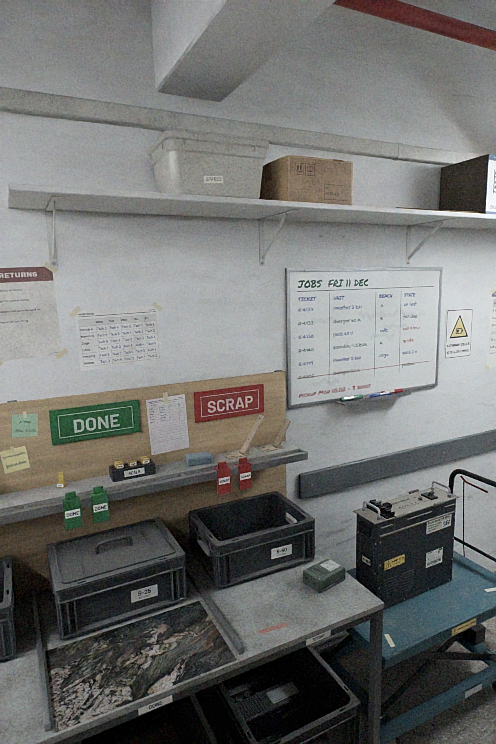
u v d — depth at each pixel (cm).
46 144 155.0
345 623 151.2
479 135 239.5
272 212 175.9
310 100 194.9
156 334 180.0
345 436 228.4
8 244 154.2
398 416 242.0
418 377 242.9
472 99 234.0
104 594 148.4
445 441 257.9
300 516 185.7
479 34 187.4
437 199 233.1
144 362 179.4
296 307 204.7
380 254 222.2
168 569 156.0
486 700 216.1
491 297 260.4
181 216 178.0
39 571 166.9
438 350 246.1
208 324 188.9
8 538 160.8
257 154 158.8
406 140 219.6
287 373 207.6
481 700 216.1
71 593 142.4
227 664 133.7
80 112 154.6
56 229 159.8
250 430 196.9
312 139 193.6
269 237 195.5
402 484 250.2
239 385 191.6
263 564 174.0
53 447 163.1
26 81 150.0
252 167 159.6
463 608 197.6
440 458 257.5
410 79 215.7
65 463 165.6
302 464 219.3
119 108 159.7
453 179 222.9
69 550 161.5
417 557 202.9
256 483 201.9
